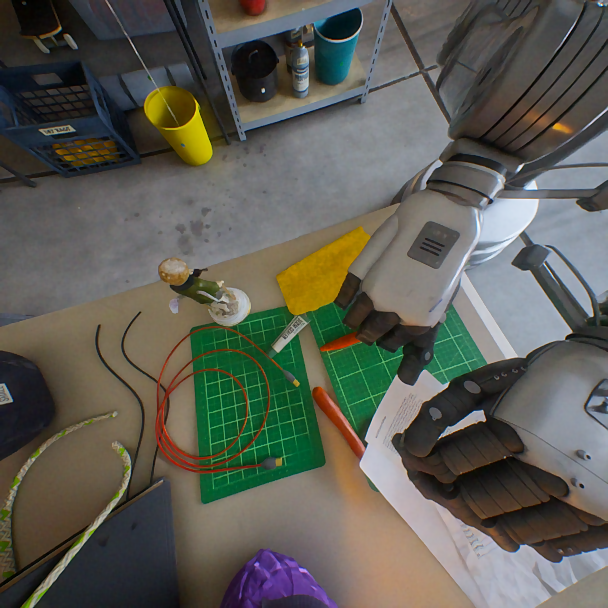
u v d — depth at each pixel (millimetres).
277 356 435
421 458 223
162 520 350
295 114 1433
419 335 242
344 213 1350
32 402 388
